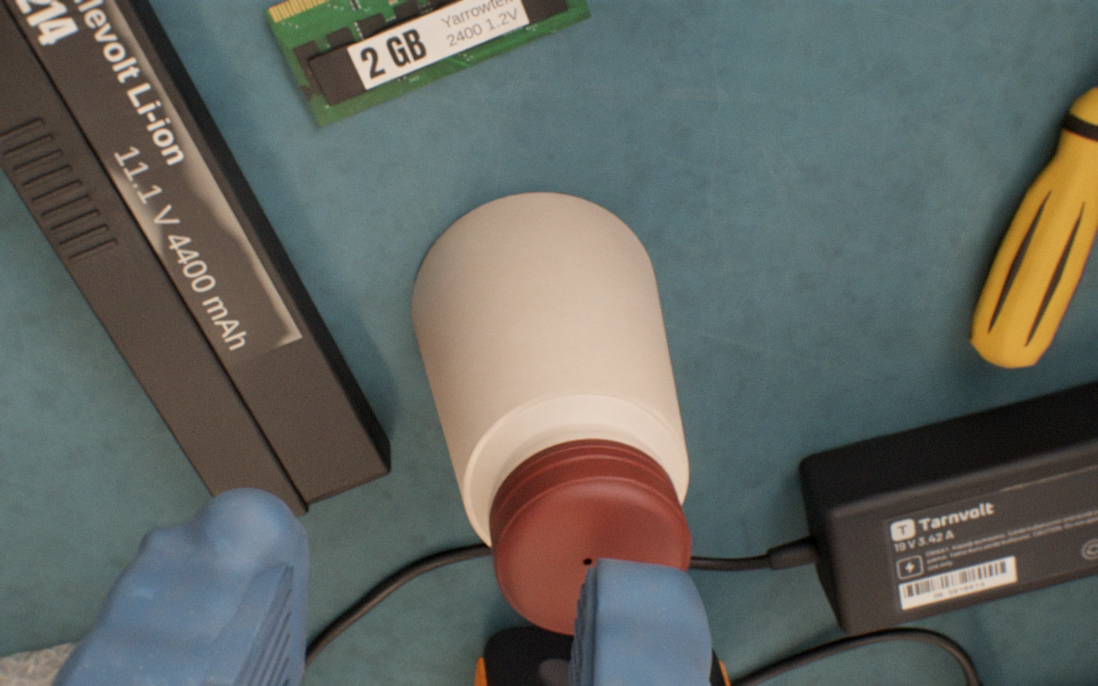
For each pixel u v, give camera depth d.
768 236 0.376
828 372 0.399
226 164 0.340
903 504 0.387
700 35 0.348
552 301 0.322
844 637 0.442
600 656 0.228
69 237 0.339
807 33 0.350
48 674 0.424
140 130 0.328
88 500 0.396
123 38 0.317
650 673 0.226
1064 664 0.461
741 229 0.375
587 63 0.349
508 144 0.357
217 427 0.368
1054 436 0.390
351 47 0.337
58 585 0.409
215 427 0.368
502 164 0.359
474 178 0.360
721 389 0.398
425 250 0.369
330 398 0.367
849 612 0.404
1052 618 0.451
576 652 0.246
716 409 0.401
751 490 0.416
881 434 0.410
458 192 0.362
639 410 0.300
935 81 0.360
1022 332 0.372
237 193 0.341
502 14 0.337
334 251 0.366
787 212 0.373
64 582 0.408
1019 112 0.366
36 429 0.383
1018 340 0.373
